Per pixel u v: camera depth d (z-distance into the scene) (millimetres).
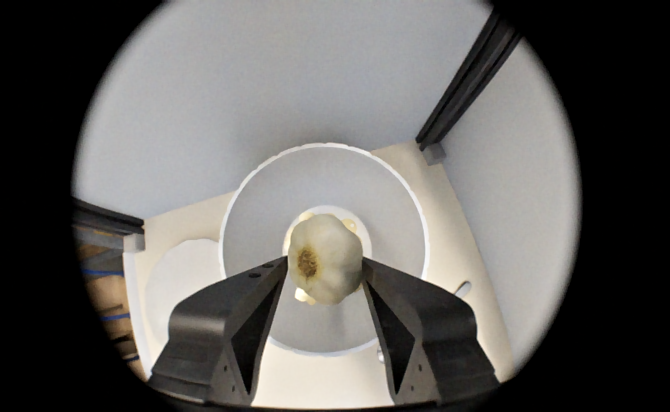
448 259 359
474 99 276
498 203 292
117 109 167
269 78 198
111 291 973
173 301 340
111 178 249
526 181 237
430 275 354
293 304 292
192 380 51
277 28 155
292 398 311
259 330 98
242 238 253
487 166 295
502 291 321
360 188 304
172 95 179
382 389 311
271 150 314
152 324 320
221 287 84
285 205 330
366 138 363
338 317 273
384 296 95
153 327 319
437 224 375
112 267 1060
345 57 200
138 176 267
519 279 280
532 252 250
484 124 278
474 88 251
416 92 281
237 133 257
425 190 391
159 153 242
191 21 129
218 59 164
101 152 203
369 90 254
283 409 50
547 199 213
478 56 223
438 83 274
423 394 59
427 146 385
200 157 277
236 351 89
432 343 63
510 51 196
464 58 238
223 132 248
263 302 111
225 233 216
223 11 131
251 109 228
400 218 260
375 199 298
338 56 197
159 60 145
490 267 340
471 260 357
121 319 936
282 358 327
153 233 384
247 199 243
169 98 180
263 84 203
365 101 271
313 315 280
